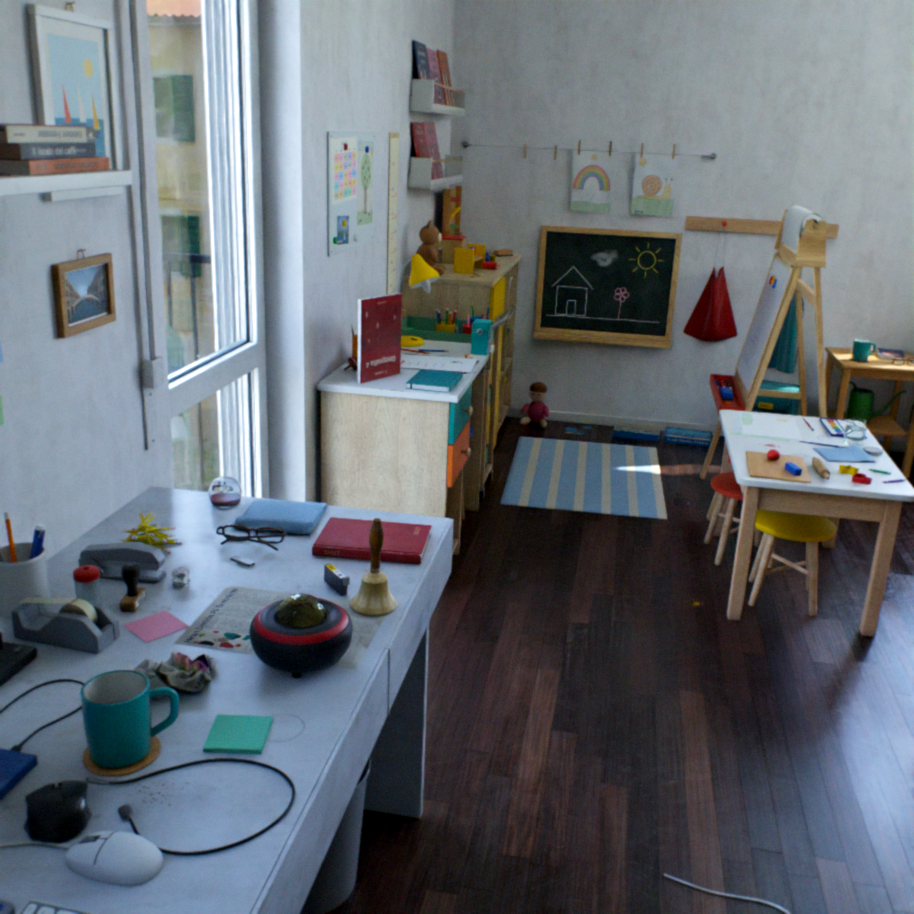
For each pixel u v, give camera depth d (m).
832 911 2.042
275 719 1.325
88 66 1.737
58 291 1.707
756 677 2.924
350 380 3.263
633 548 3.804
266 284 3.030
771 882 2.115
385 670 1.509
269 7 2.771
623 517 4.110
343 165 3.273
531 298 5.271
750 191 4.905
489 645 3.039
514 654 2.993
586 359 5.322
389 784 2.249
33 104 1.603
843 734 2.659
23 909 0.975
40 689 1.371
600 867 2.137
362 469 3.284
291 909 1.123
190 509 2.024
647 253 5.077
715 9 4.678
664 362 5.250
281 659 1.391
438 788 2.370
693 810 2.332
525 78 4.929
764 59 4.708
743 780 2.449
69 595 1.641
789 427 3.655
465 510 4.111
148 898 1.012
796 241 3.797
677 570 3.627
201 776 1.204
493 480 4.479
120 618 1.573
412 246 4.456
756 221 4.927
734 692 2.839
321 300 3.209
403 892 2.043
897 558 3.819
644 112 4.878
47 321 1.700
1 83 1.518
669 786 2.414
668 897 2.060
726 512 3.649
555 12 4.809
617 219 5.063
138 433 2.063
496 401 4.650
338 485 3.318
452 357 3.657
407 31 3.989
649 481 4.547
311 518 1.976
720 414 3.798
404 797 2.253
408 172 4.241
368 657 1.490
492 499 4.247
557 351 5.337
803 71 4.694
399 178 4.093
